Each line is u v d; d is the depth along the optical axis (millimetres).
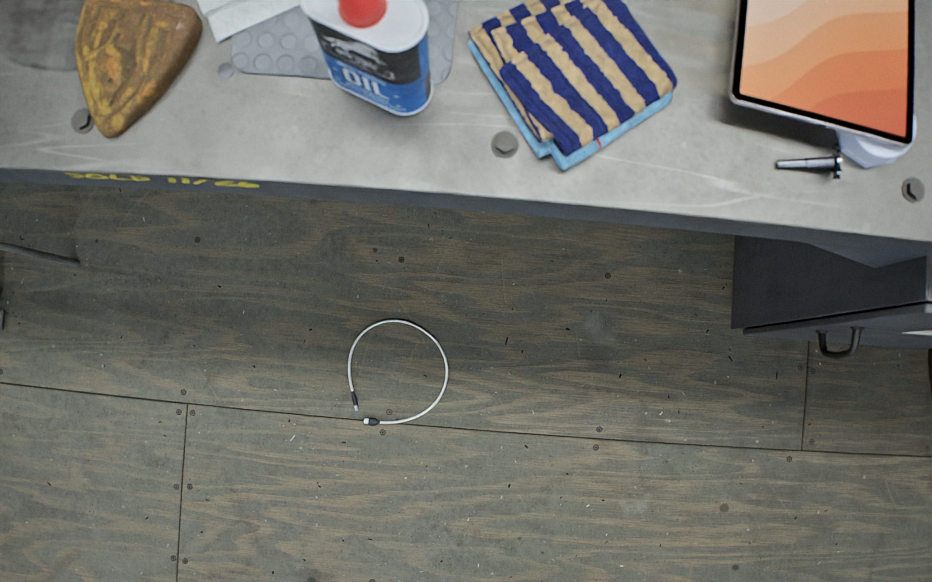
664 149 776
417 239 1649
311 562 1610
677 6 785
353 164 777
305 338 1638
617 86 746
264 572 1609
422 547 1610
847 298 1116
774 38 748
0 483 1622
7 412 1632
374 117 779
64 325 1642
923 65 781
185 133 780
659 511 1612
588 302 1639
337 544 1612
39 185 1662
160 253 1650
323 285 1644
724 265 1642
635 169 775
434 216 1651
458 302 1640
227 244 1651
